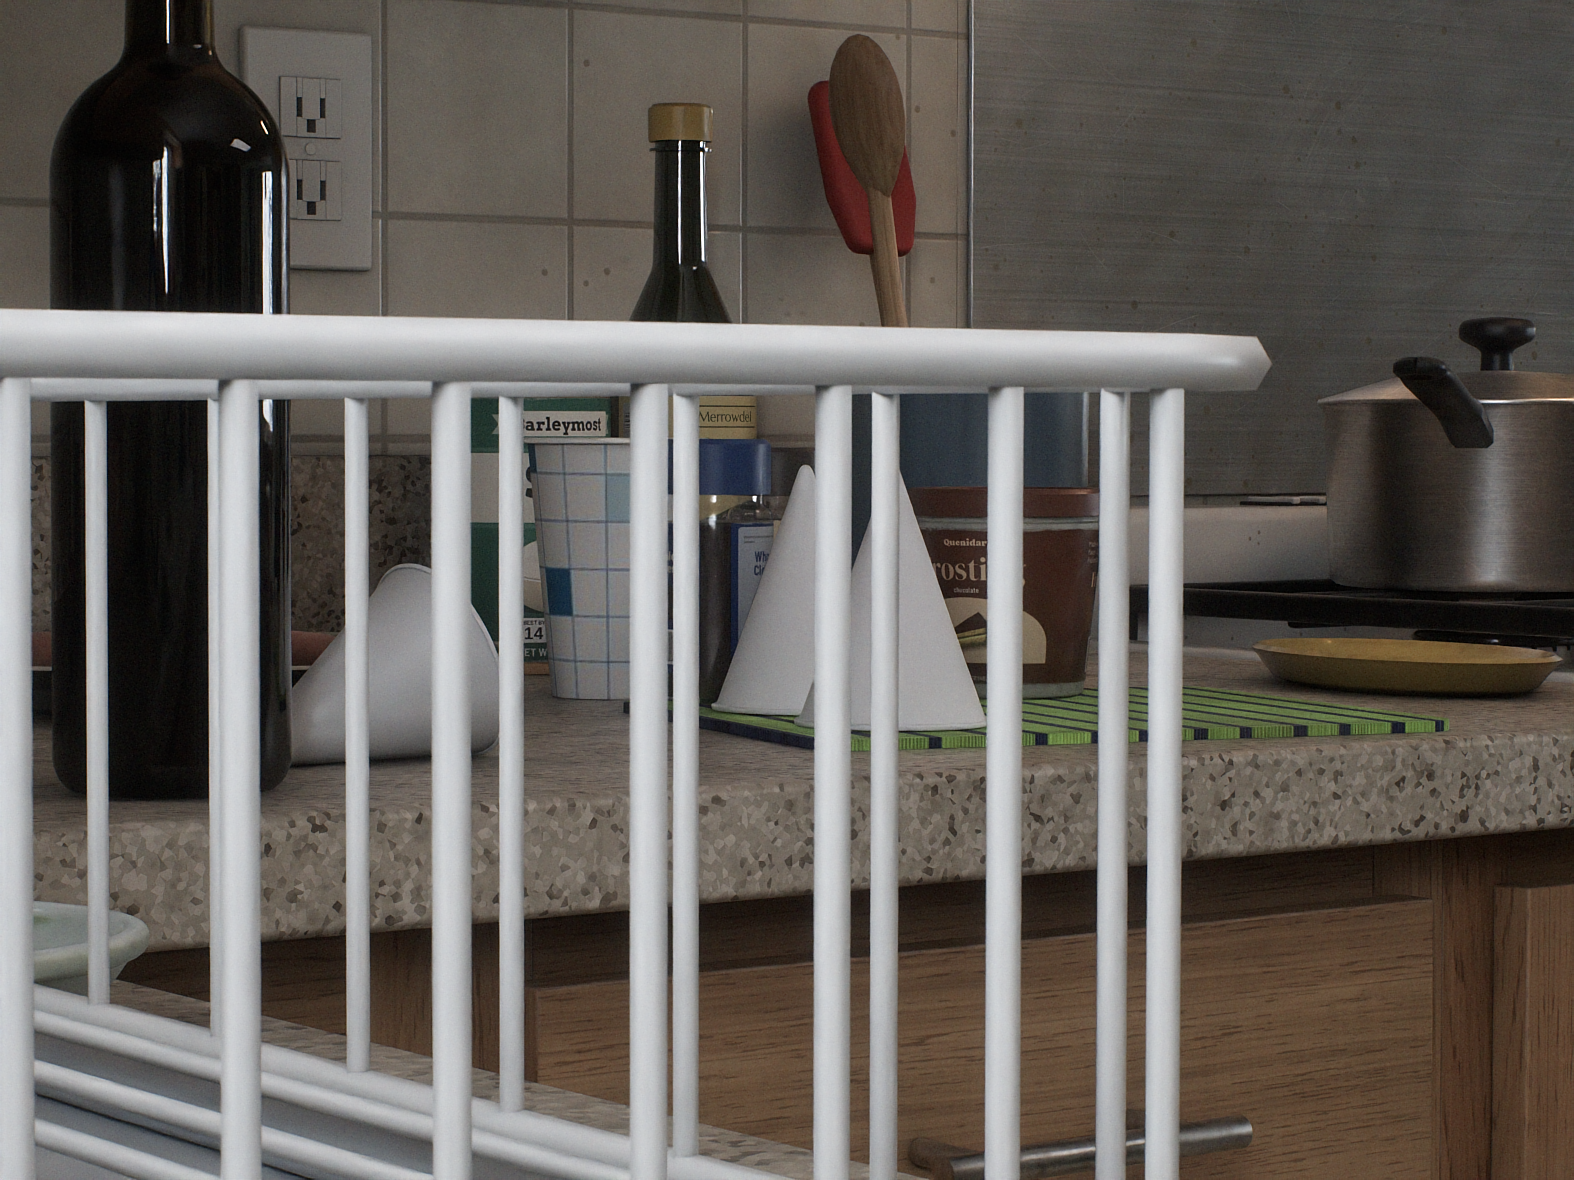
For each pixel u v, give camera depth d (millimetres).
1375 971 1476
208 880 1145
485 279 1935
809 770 1311
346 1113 498
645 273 1992
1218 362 375
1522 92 2367
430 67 1912
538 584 1806
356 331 318
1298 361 2263
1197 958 1422
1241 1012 1436
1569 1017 1542
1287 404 2258
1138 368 368
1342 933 1465
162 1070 602
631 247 1987
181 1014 765
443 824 326
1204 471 2221
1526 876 1555
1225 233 2225
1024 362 360
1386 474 2013
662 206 1900
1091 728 1442
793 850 1273
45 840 1114
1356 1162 1474
